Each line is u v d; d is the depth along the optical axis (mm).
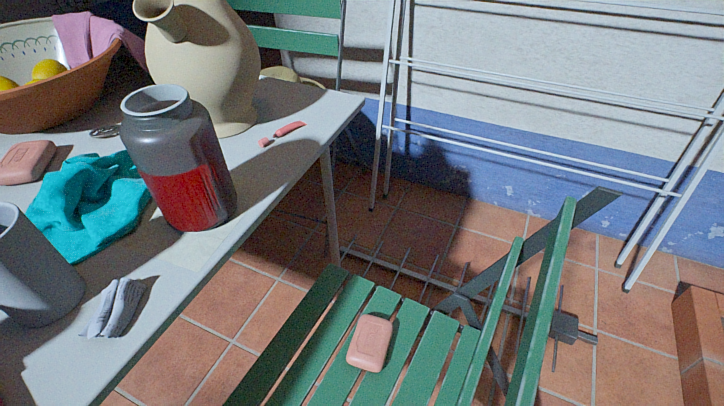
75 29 773
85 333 384
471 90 1263
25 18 2093
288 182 560
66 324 401
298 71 1523
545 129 1240
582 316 1169
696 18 907
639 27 965
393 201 1557
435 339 659
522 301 1211
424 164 1551
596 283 1255
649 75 1021
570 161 1273
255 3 1101
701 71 968
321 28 1355
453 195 1574
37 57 782
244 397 598
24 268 356
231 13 558
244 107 632
